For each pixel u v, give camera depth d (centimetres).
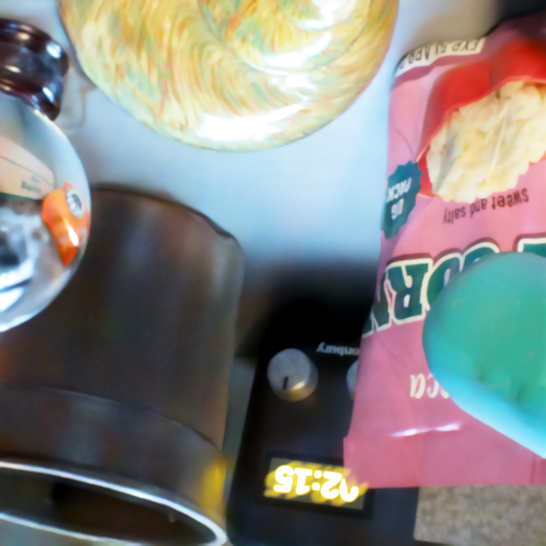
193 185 54.7
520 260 15.0
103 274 53.9
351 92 35.0
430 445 35.8
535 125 34.3
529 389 13.8
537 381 13.7
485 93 37.0
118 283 53.7
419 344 35.4
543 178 33.6
